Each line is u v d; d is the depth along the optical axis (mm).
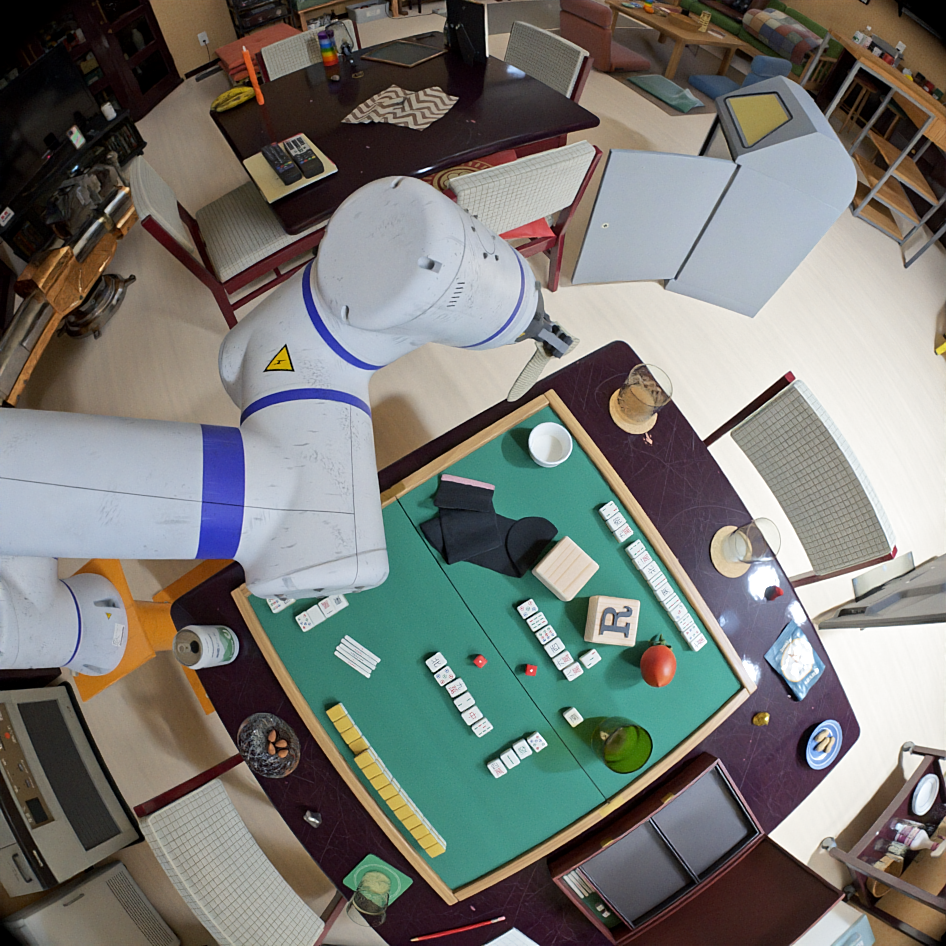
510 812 606
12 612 404
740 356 1521
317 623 660
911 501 1402
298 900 649
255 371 290
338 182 944
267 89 1114
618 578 709
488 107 1057
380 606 686
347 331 280
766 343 1547
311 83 1113
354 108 1051
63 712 1010
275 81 1131
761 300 1463
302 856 1033
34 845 562
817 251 1743
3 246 1699
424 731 638
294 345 289
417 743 633
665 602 685
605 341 1503
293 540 255
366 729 635
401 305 240
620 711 654
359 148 986
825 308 1633
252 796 1078
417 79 1109
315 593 298
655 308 1554
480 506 700
